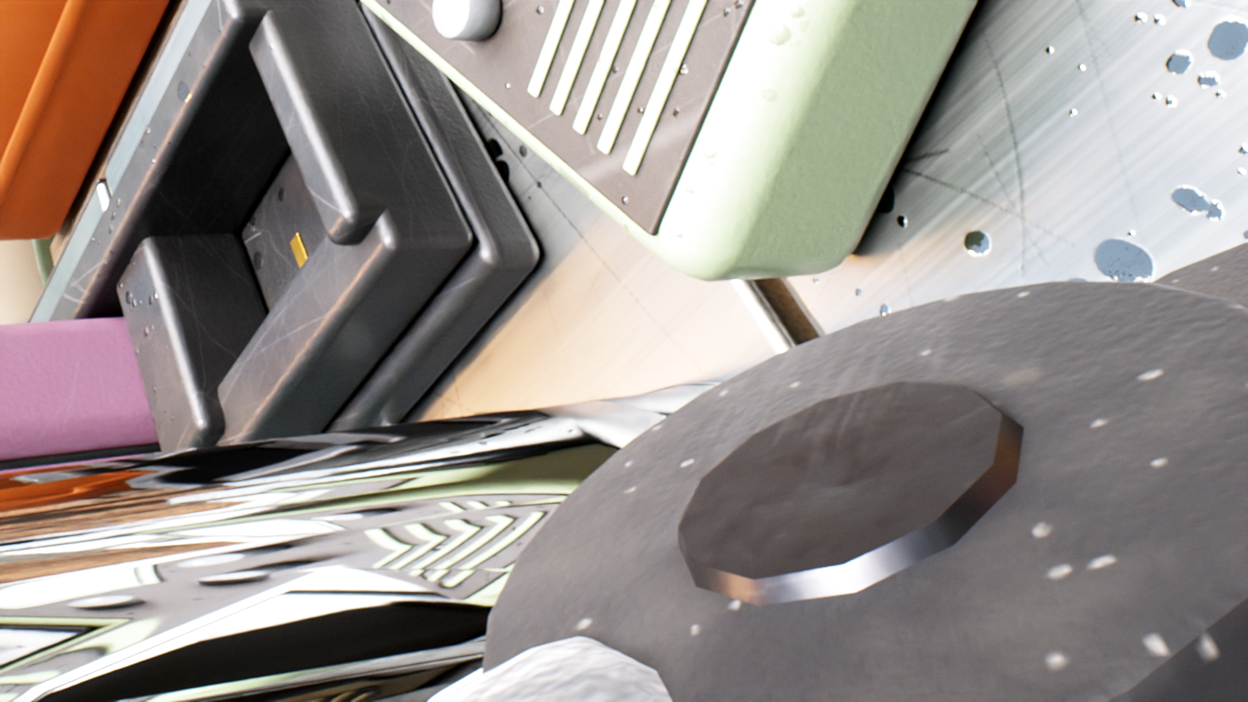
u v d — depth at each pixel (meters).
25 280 1.513
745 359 0.197
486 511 0.144
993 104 0.166
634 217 0.172
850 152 0.166
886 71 0.162
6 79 1.152
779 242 0.168
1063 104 0.158
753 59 0.158
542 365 0.237
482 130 0.256
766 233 0.166
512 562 0.138
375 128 0.243
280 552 0.131
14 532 0.127
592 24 0.180
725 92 0.161
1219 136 0.143
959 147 0.170
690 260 0.167
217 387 0.276
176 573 0.125
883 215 0.179
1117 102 0.153
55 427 0.284
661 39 0.170
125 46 1.172
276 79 0.249
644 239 0.173
